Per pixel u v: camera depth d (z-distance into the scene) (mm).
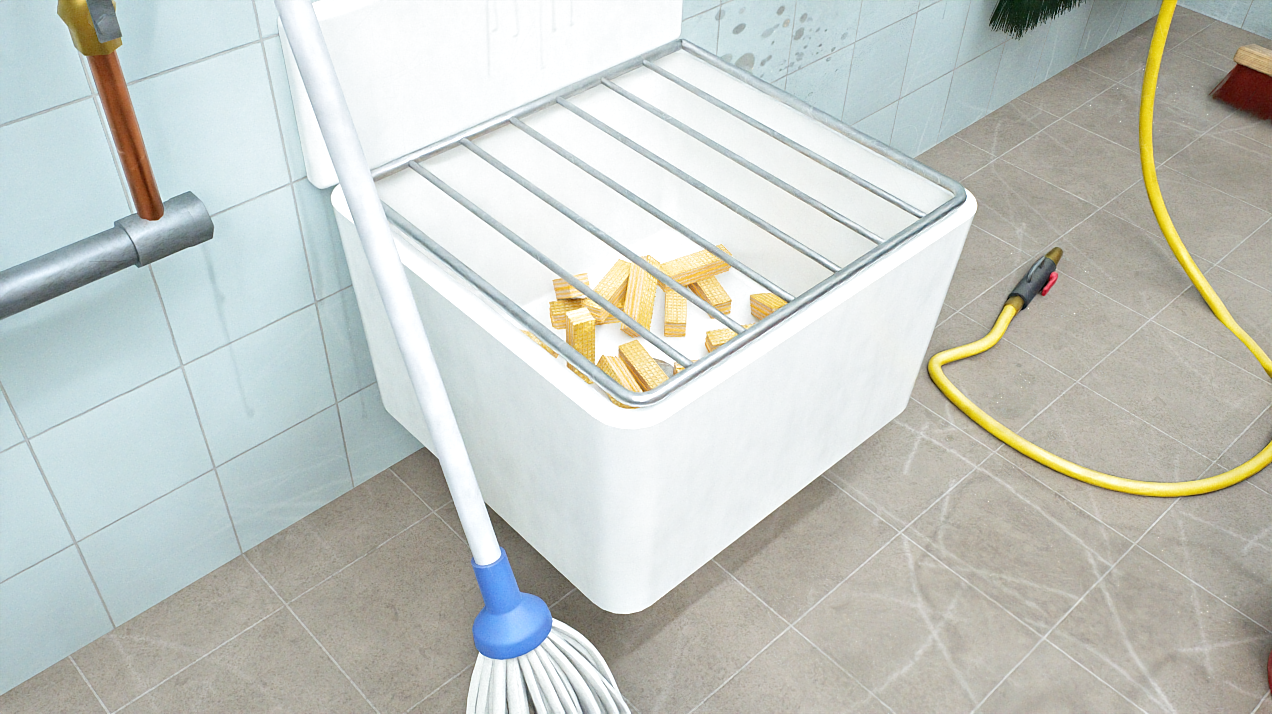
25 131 931
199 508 1274
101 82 882
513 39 1208
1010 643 1307
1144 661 1297
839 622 1319
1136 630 1327
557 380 960
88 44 855
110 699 1217
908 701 1249
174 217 976
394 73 1124
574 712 1034
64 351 1057
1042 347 1678
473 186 1258
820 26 1625
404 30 1107
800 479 1228
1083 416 1577
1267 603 1362
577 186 1375
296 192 1144
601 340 1373
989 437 1542
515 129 1260
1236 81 2147
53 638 1226
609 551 1051
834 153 1272
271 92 1067
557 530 1107
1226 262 1842
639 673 1261
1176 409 1594
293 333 1237
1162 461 1522
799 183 1329
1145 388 1622
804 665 1276
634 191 1454
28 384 1050
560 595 1331
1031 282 1739
